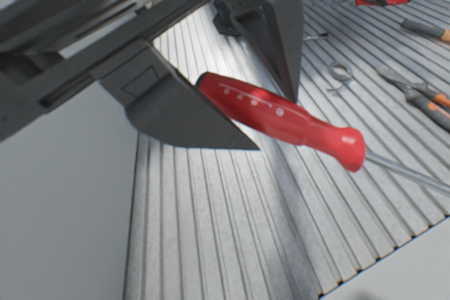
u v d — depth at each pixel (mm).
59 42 70
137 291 252
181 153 371
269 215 287
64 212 223
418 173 81
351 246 242
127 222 304
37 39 56
